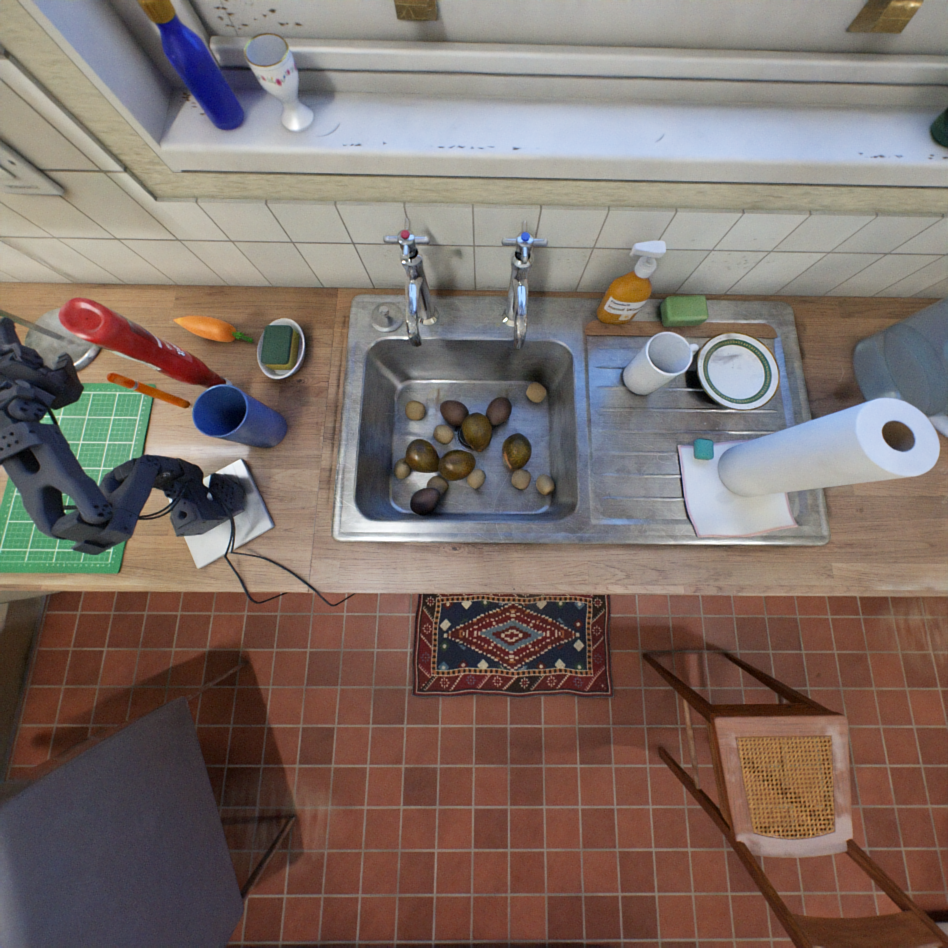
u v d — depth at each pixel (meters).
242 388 0.603
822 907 1.232
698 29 0.380
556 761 1.303
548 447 0.766
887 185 0.446
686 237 0.518
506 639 1.373
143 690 1.326
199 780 0.990
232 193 0.461
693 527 0.568
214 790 1.270
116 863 0.760
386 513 0.663
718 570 0.558
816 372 0.624
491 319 0.631
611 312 0.595
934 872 1.256
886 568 0.563
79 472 0.360
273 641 1.365
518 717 1.328
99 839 0.751
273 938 1.192
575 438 0.599
